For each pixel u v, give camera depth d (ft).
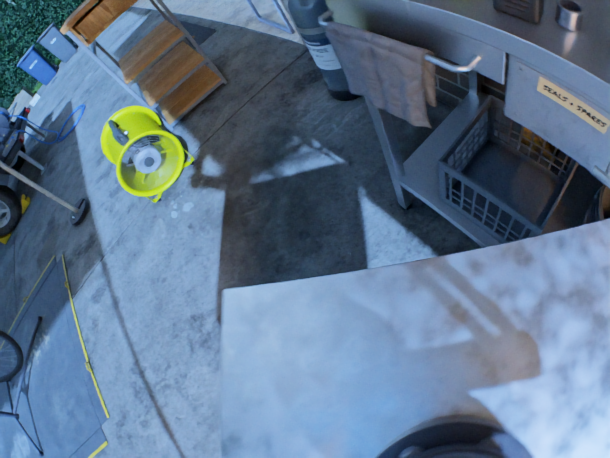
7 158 8.182
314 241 4.100
